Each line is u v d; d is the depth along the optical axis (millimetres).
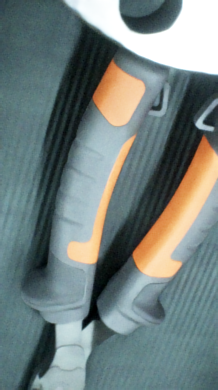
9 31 301
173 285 373
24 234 345
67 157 331
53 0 298
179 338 389
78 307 343
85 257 328
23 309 364
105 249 356
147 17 258
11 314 364
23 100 315
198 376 404
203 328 389
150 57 249
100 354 385
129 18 257
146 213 351
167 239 332
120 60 288
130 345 386
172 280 371
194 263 369
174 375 401
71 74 314
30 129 322
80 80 316
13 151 325
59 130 325
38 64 309
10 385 384
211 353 398
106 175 307
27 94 315
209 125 311
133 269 343
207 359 400
